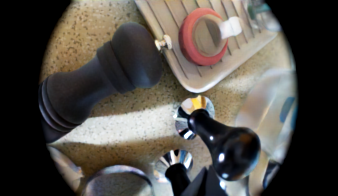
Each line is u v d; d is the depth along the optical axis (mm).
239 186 230
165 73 134
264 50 169
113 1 105
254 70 170
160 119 145
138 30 74
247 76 168
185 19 112
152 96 136
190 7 120
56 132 77
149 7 110
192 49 114
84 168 131
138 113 136
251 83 173
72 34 101
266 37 146
